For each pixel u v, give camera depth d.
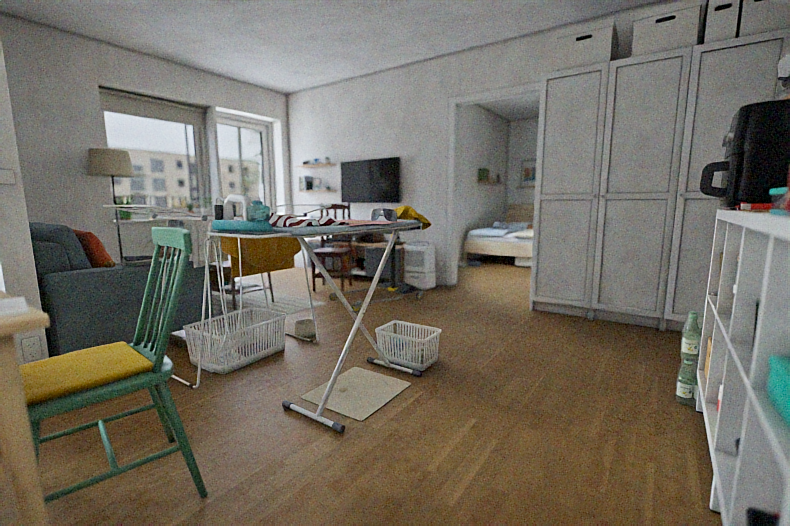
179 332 2.932
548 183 3.254
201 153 5.020
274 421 1.727
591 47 2.968
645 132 2.825
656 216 2.853
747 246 1.087
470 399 1.916
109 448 1.225
